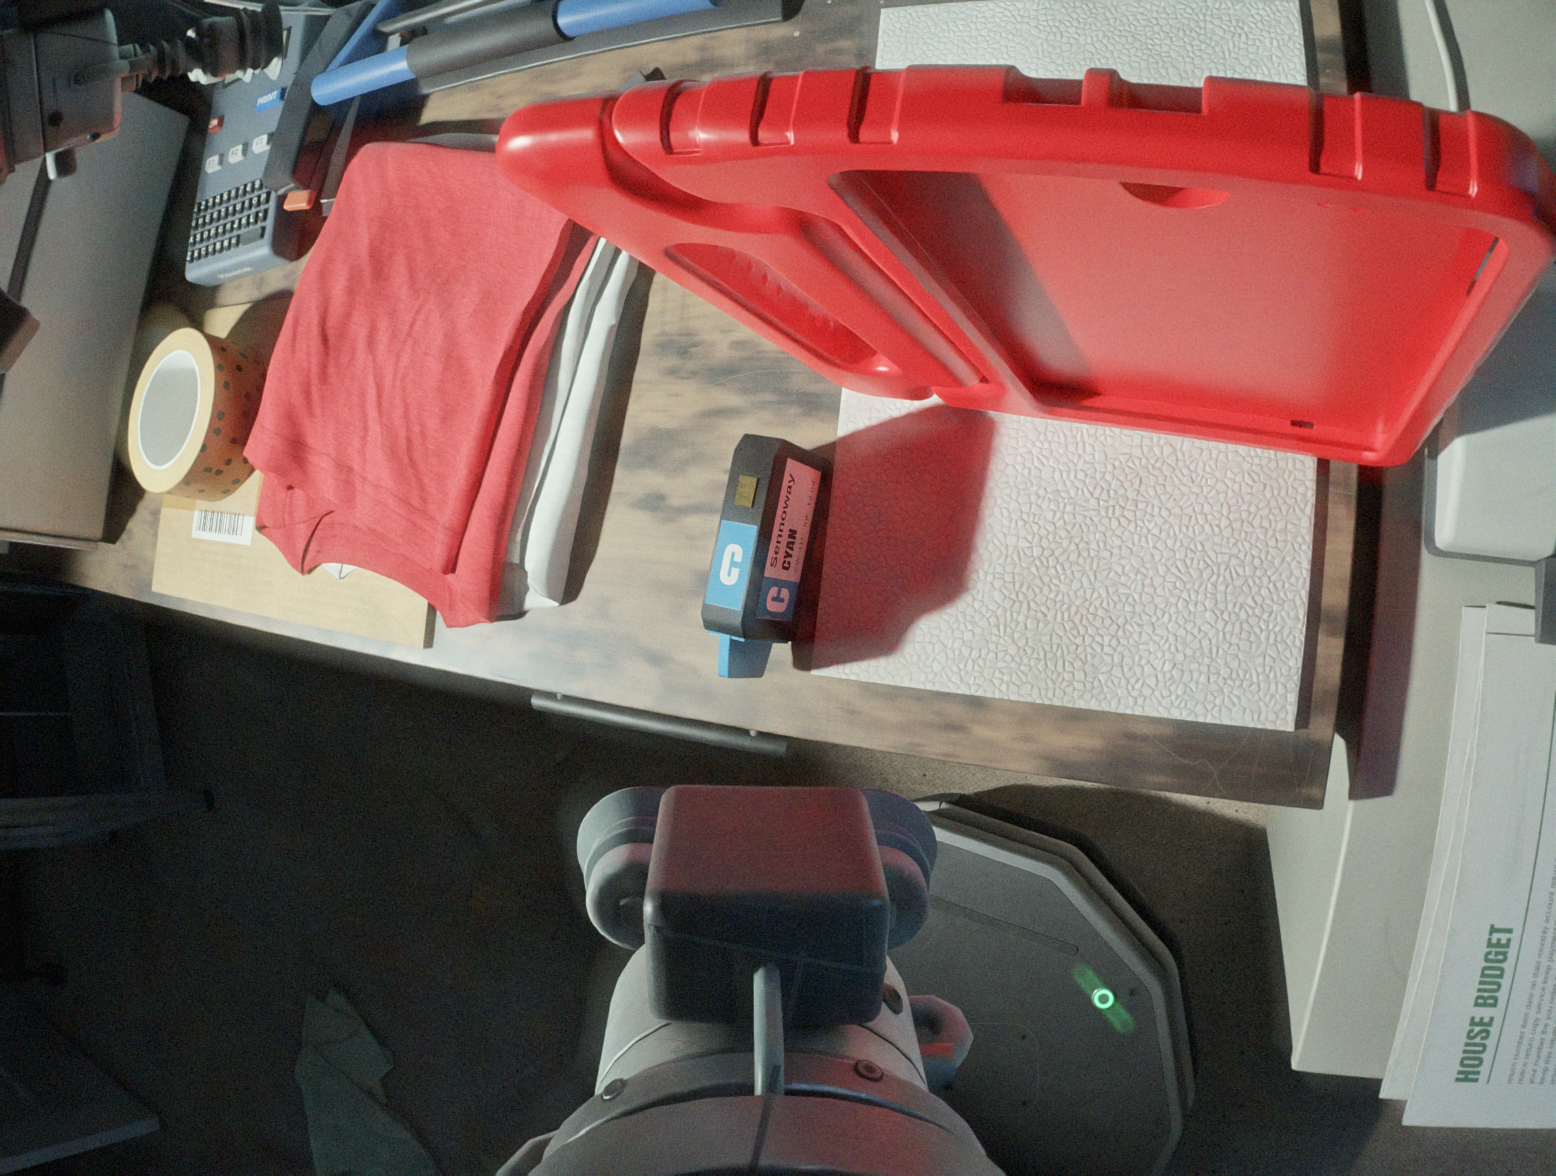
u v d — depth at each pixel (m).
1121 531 0.424
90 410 0.692
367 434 0.578
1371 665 0.397
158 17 0.690
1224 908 1.056
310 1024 1.571
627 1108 0.117
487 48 0.497
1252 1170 1.001
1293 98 0.161
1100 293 0.294
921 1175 0.102
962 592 0.449
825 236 0.262
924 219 0.265
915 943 0.937
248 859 1.681
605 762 1.383
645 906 0.132
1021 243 0.267
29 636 1.818
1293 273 0.239
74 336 0.667
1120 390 0.407
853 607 0.468
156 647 1.839
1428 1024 0.363
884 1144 0.105
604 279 0.534
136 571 0.708
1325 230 0.207
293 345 0.594
